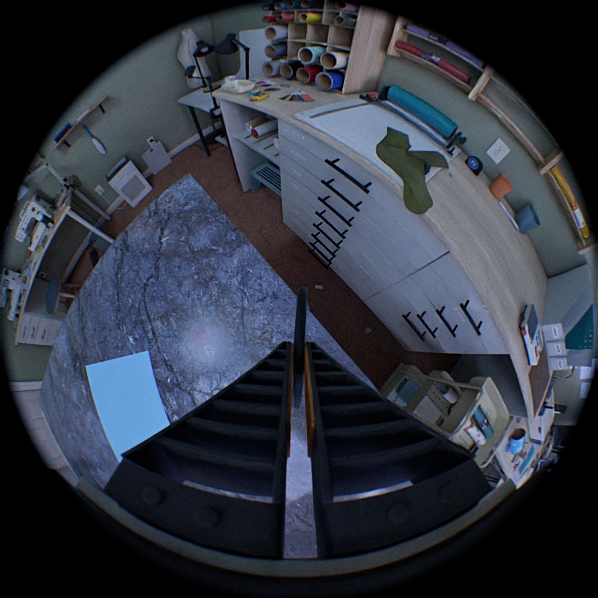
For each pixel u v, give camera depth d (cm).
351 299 129.0
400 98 43.4
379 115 47.5
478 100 23.2
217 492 28.1
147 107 77.3
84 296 34.2
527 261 42.5
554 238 30.7
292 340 35.2
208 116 136.0
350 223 69.6
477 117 31.0
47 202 51.5
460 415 47.3
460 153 49.9
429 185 43.3
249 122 80.3
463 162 48.6
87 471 21.5
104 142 71.0
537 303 39.6
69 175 60.0
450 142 44.5
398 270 71.9
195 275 36.5
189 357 33.7
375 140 43.6
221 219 38.8
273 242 133.8
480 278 38.9
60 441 21.4
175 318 34.9
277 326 35.5
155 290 35.6
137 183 120.4
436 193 42.9
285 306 36.1
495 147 34.7
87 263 125.8
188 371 33.2
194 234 38.0
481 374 90.0
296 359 9.5
